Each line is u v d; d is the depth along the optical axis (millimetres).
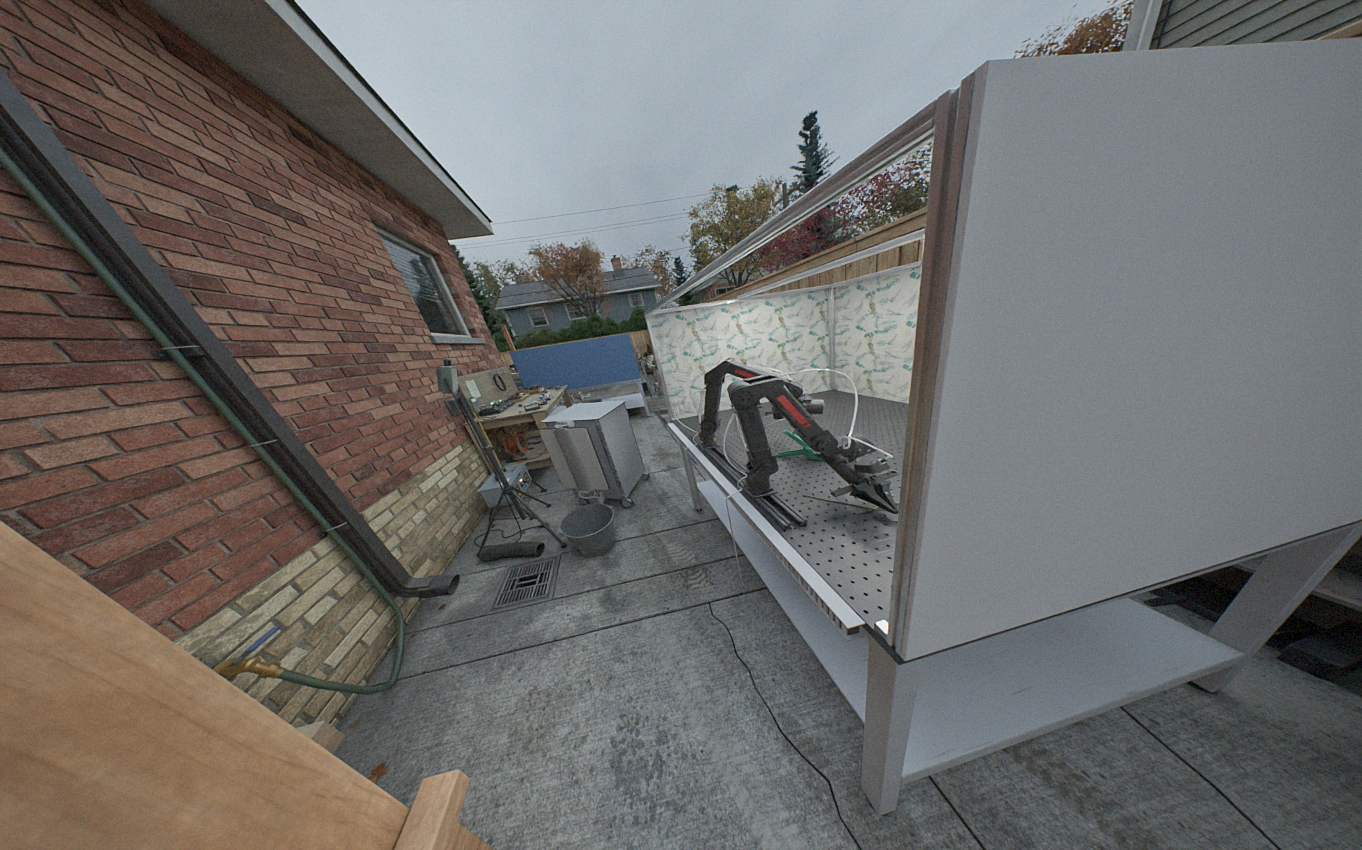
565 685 953
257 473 944
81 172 729
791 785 678
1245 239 231
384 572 1203
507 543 1636
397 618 1220
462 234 3226
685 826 644
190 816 186
